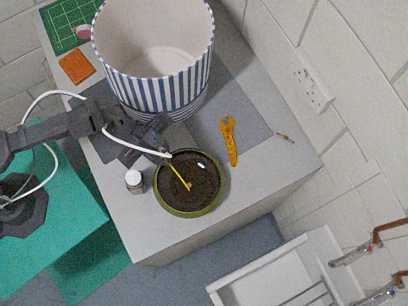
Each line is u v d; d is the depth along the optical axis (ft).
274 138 3.564
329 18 2.361
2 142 2.515
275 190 3.425
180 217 3.189
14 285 3.549
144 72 3.708
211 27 2.836
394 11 1.782
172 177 3.389
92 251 6.067
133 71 3.708
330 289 4.517
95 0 3.990
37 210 3.746
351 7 2.096
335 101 2.793
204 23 3.053
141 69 3.717
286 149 3.535
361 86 2.391
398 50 1.899
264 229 6.253
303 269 5.216
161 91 2.822
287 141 3.557
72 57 3.737
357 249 2.996
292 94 3.439
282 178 3.457
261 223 6.280
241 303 5.079
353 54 2.310
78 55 3.744
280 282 5.164
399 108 2.117
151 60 3.747
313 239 4.482
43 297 5.864
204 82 3.191
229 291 5.125
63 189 3.844
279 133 3.578
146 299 5.906
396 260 2.848
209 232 3.890
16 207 3.511
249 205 3.385
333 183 3.467
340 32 2.326
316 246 4.485
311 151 3.533
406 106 2.063
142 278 6.001
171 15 3.292
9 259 3.623
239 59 3.796
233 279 4.519
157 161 2.973
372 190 2.799
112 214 3.343
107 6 2.871
